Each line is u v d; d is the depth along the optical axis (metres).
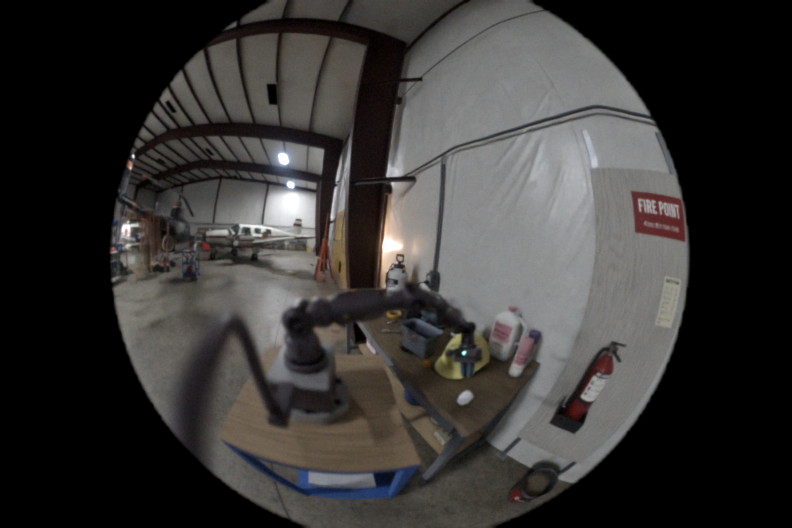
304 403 0.303
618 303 0.312
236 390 0.804
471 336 0.560
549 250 0.702
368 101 2.018
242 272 4.817
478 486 0.292
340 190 6.756
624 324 0.256
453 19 0.826
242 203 12.789
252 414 0.233
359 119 2.016
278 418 0.177
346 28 1.297
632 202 0.236
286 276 5.448
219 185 10.765
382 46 1.827
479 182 1.116
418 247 1.759
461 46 0.981
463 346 0.547
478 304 1.102
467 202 1.223
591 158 0.402
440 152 1.506
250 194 13.128
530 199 0.792
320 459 0.184
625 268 0.297
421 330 0.903
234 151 6.900
